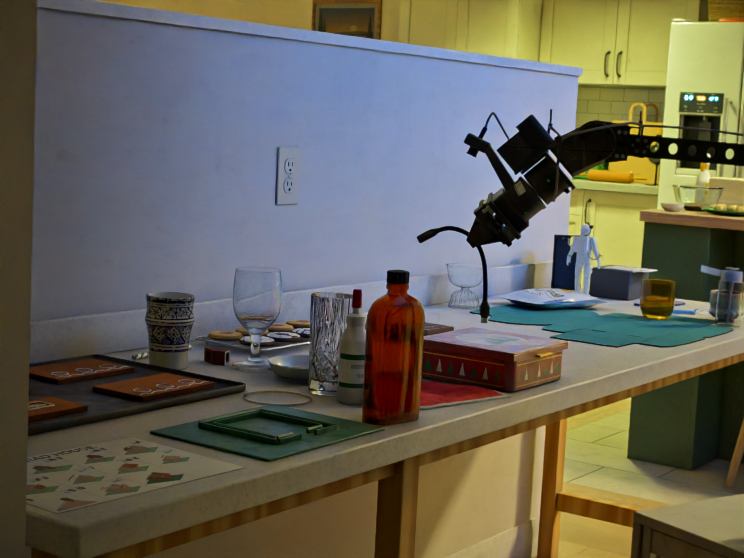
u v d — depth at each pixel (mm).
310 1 9111
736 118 6672
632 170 7594
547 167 1963
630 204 7229
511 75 3386
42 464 1573
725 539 1937
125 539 1405
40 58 2151
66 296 2250
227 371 2203
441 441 1909
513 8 7548
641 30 7414
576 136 1936
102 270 2311
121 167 2321
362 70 2866
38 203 2179
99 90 2261
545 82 3536
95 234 2289
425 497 3263
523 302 3159
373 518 3085
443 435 1911
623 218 7265
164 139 2400
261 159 2625
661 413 4865
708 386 4864
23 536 1317
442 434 1909
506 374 2137
